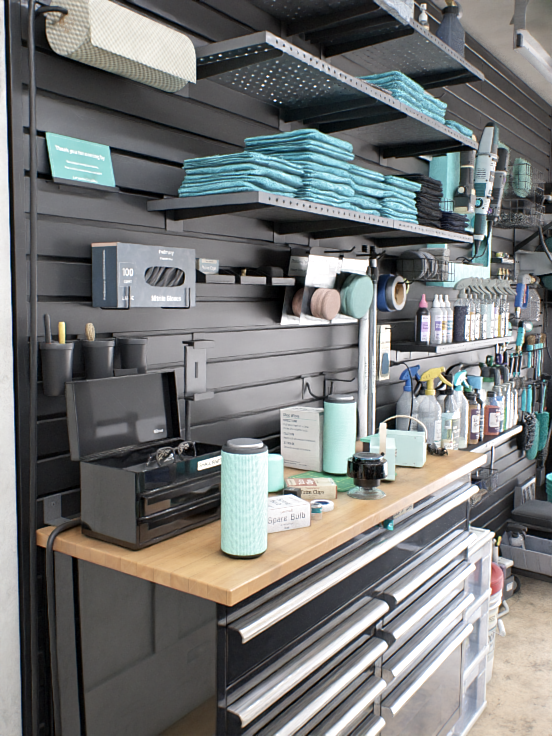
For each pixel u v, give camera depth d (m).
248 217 1.874
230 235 1.824
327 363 2.265
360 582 1.538
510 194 3.405
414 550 1.771
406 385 2.627
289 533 1.357
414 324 2.798
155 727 1.228
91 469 1.301
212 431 1.814
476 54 3.172
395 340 2.679
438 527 1.895
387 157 2.475
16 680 1.371
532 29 3.032
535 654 2.833
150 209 1.567
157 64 1.379
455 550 1.931
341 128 2.090
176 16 1.615
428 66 2.313
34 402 1.324
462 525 2.049
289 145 1.596
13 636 1.359
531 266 3.843
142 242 1.573
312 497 1.585
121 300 1.422
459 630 2.042
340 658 1.484
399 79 1.906
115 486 1.266
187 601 1.164
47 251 1.370
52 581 1.313
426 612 1.776
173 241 1.653
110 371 1.440
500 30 3.047
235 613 1.171
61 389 1.346
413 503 1.747
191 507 1.334
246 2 1.817
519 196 3.813
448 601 1.993
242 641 1.143
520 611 3.220
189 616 1.164
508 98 3.605
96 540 1.308
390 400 2.663
